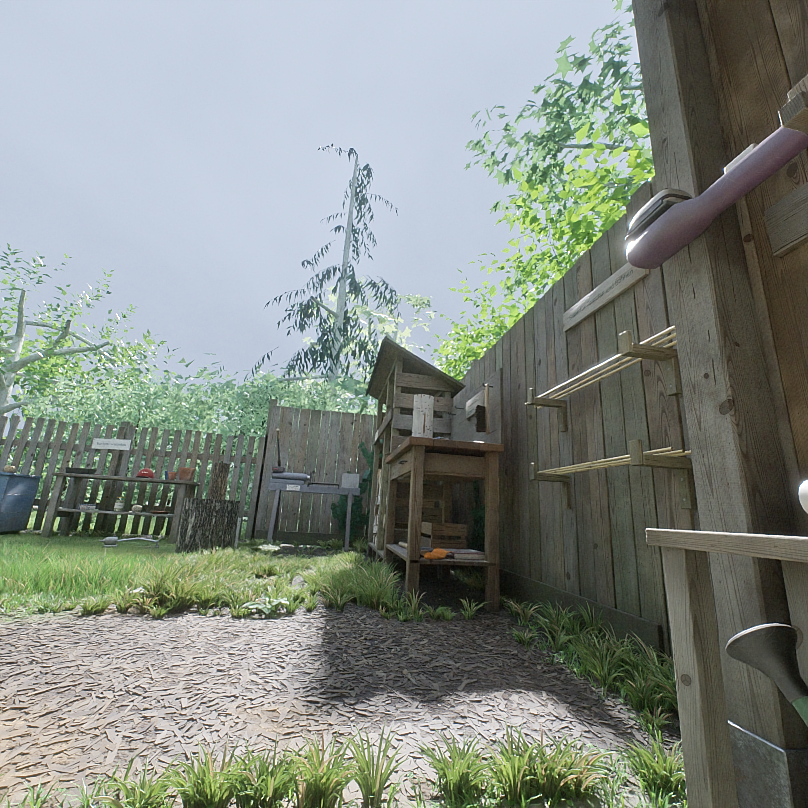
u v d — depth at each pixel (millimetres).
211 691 932
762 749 611
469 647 1354
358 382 10097
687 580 563
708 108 917
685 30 974
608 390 1508
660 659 1113
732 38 904
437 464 2080
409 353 3040
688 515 1115
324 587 2061
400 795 592
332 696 944
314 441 4806
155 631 1335
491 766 665
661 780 666
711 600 562
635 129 1933
